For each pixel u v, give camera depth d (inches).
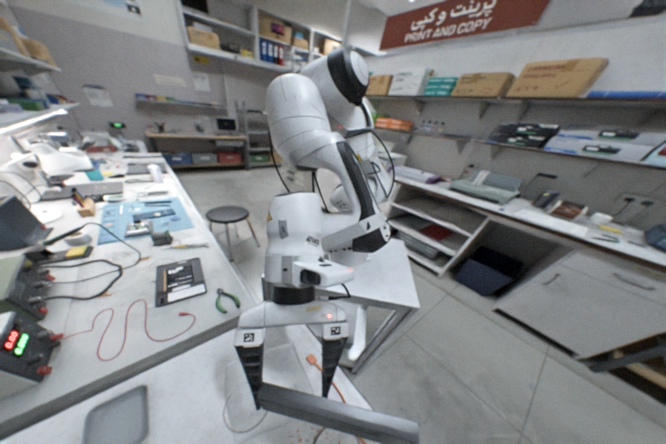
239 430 12.11
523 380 43.08
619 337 41.17
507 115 60.10
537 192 60.55
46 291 21.72
